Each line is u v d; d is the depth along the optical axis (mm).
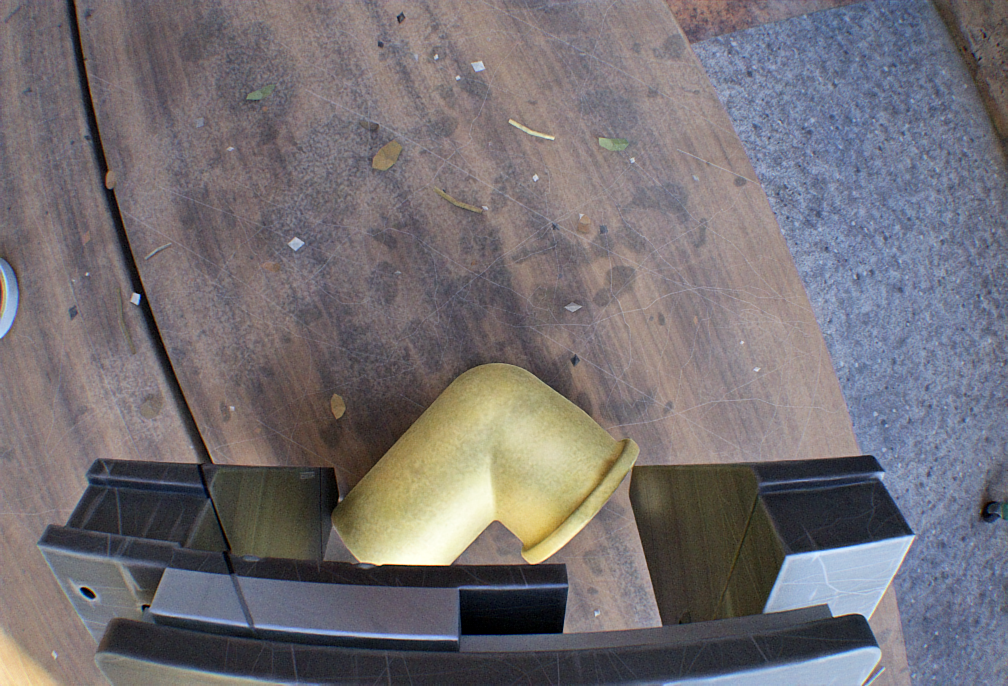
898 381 1125
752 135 1096
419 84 201
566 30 206
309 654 68
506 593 80
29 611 183
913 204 1135
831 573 90
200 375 193
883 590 94
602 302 206
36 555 184
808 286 1103
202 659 65
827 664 68
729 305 210
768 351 212
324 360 197
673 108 209
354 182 198
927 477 1133
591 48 206
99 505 91
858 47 1128
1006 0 927
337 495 189
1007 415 1163
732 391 210
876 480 100
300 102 196
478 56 203
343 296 198
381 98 199
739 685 68
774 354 212
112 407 189
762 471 101
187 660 65
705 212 210
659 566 156
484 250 202
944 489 1139
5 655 180
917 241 1134
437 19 201
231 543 102
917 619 1134
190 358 192
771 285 212
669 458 208
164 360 198
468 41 202
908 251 1131
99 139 198
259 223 195
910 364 1128
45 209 186
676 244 209
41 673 182
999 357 1160
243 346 194
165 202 192
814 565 88
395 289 199
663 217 208
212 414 193
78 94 188
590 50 206
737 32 1097
